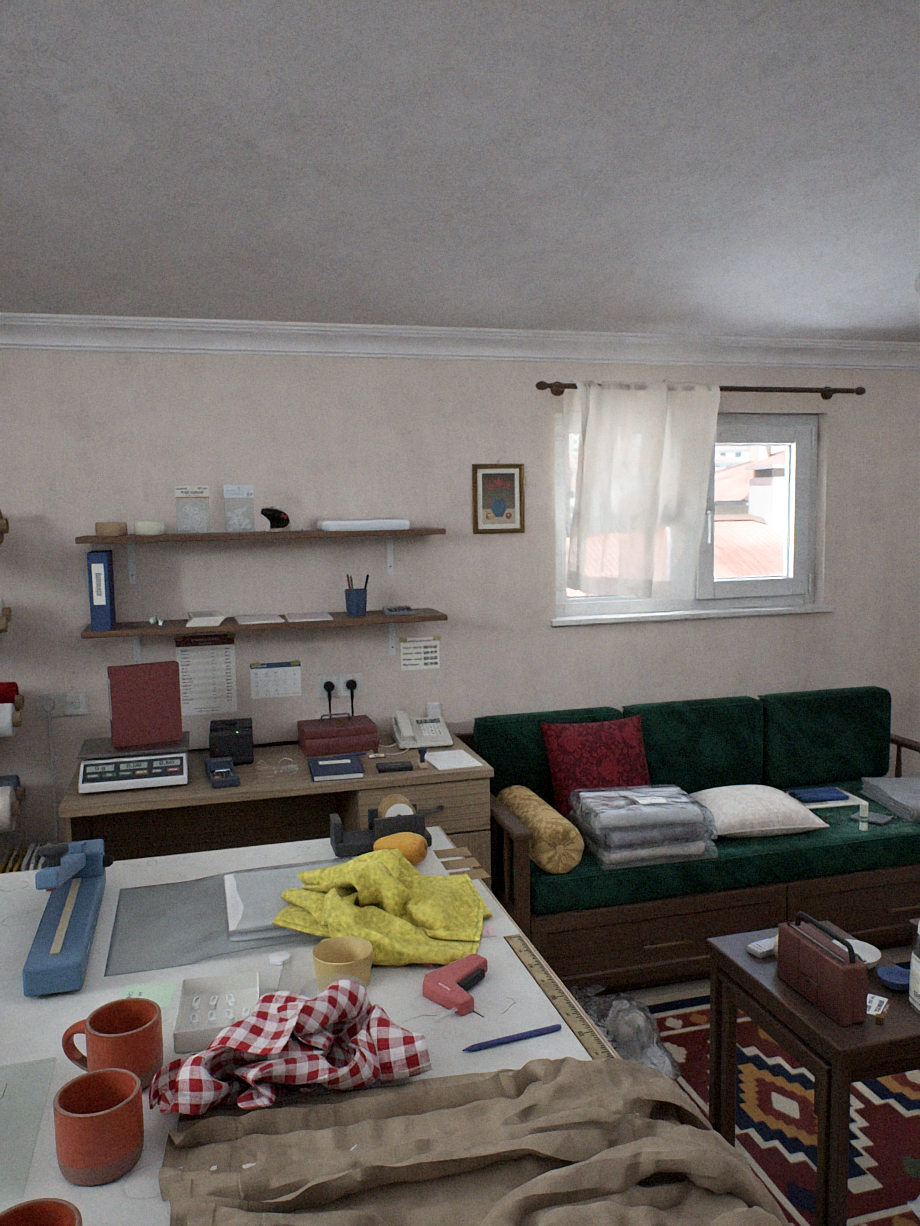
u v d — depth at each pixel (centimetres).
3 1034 131.8
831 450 403.6
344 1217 93.5
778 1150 239.9
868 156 256.9
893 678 423.5
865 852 333.1
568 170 252.1
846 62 218.0
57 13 185.0
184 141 227.2
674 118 233.6
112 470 329.1
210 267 287.9
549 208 270.1
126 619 335.2
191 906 173.1
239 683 347.8
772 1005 215.4
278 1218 91.4
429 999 138.8
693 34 205.0
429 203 262.5
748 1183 97.0
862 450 407.6
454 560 364.6
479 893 176.6
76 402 323.9
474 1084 113.9
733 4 197.1
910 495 416.3
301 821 352.4
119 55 197.5
